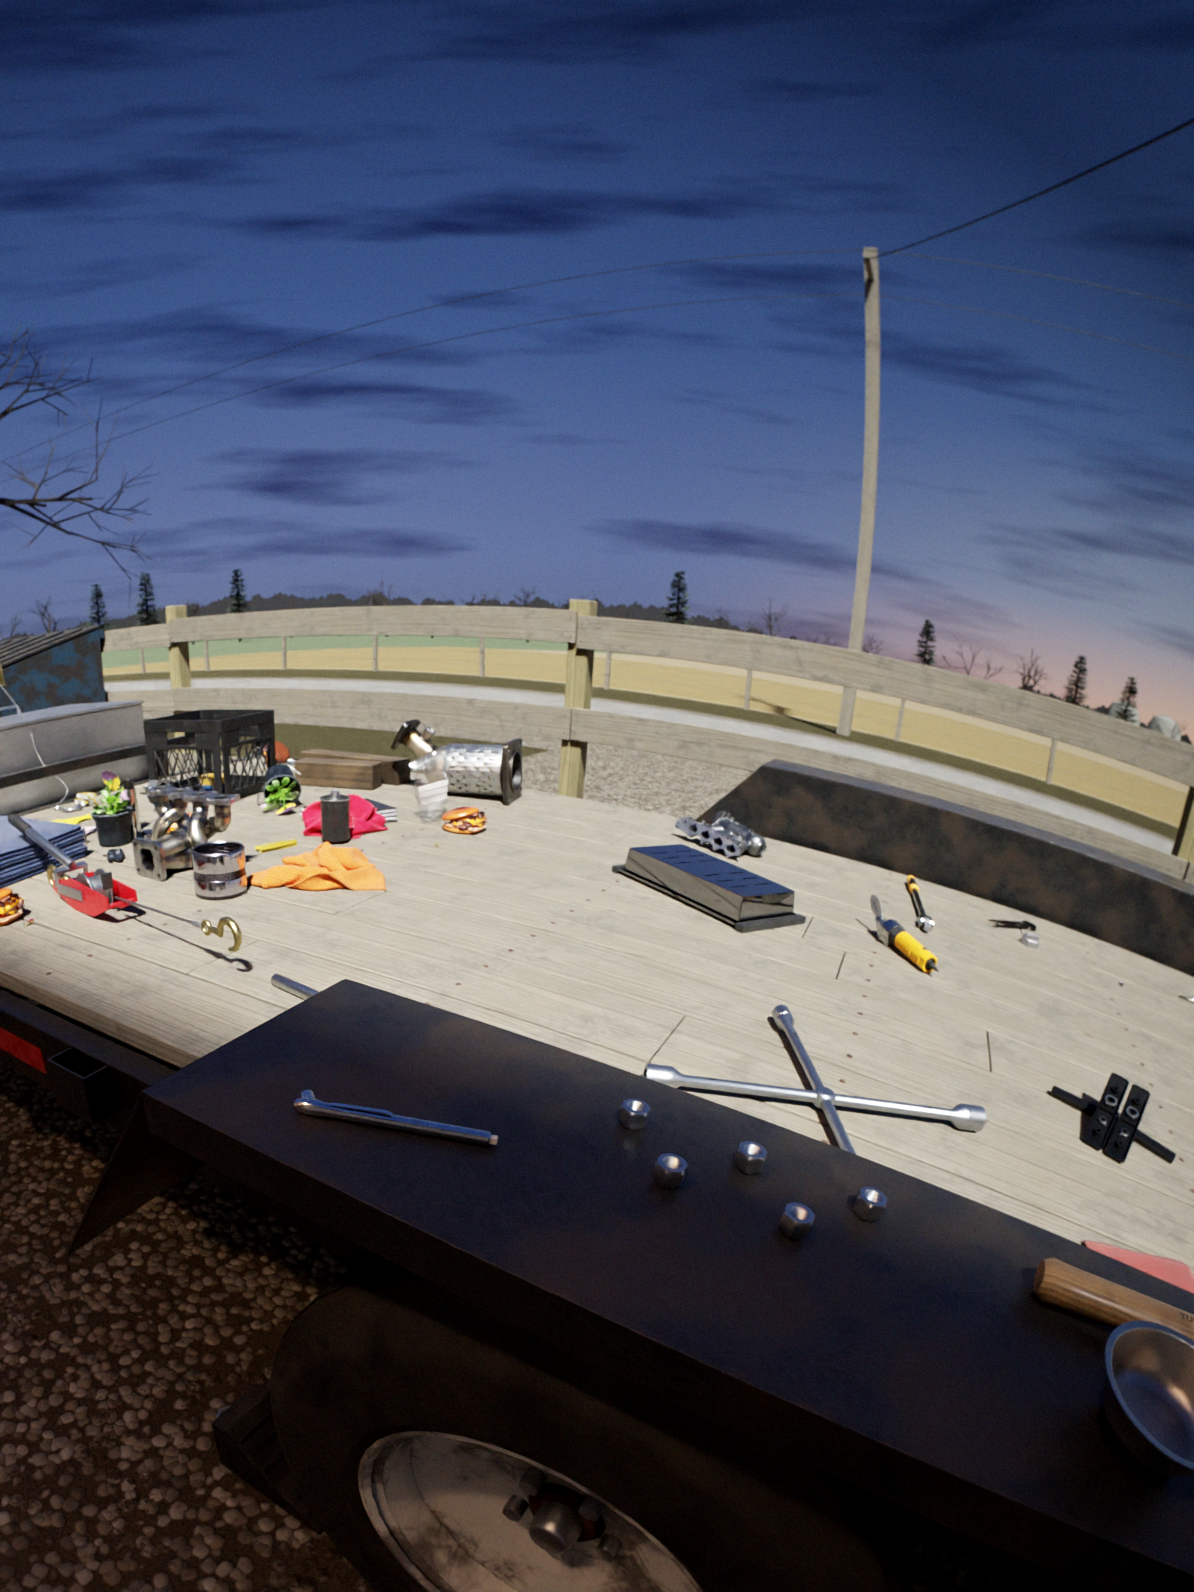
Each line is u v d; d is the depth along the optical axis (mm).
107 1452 1171
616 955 1380
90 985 1313
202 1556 1024
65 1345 1357
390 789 2635
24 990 1360
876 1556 433
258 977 1313
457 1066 631
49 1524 1057
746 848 1973
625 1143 539
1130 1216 723
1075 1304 356
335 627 3428
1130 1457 269
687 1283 425
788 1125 925
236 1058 649
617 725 2861
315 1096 584
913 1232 444
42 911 1653
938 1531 582
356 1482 791
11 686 4060
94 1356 1337
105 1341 1367
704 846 2071
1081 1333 352
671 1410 474
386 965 1344
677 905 1625
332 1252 1556
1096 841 1858
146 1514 1080
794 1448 358
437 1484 820
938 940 1517
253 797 2566
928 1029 1147
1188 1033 1159
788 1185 492
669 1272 433
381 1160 531
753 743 2553
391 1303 624
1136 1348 303
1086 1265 397
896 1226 450
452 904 1606
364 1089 605
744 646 2395
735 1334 390
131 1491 1113
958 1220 449
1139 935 1566
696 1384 385
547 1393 521
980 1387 337
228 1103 593
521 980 1288
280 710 3867
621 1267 439
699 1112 569
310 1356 711
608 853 1962
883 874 1954
